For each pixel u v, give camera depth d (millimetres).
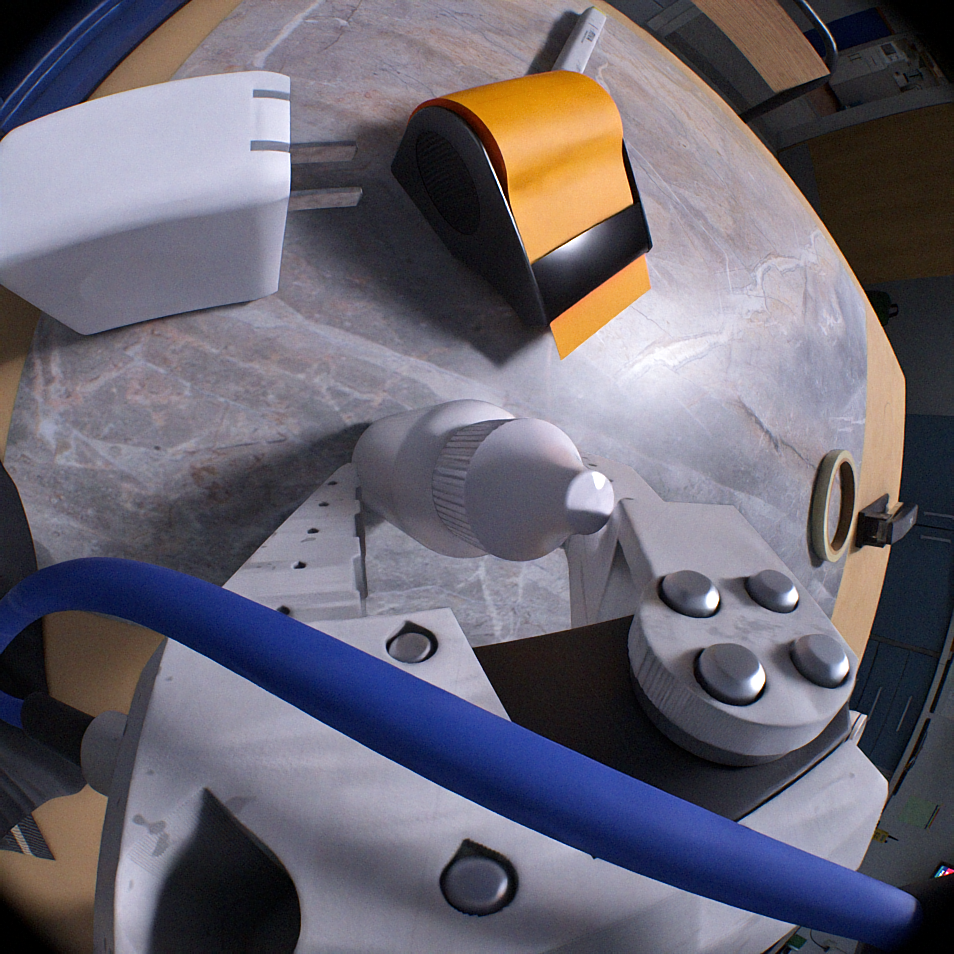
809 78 369
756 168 232
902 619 1112
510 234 114
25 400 84
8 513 80
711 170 205
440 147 105
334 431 130
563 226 124
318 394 127
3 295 75
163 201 51
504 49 140
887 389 401
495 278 134
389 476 86
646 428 187
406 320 137
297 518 69
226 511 118
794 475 261
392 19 116
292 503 127
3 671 77
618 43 169
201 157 51
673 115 190
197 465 113
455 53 131
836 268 303
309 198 78
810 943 981
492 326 150
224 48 91
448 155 105
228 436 116
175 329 106
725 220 211
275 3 94
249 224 67
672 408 194
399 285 135
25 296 53
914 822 936
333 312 126
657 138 183
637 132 177
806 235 269
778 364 242
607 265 140
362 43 114
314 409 127
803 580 288
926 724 897
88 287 64
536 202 114
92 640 99
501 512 65
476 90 95
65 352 90
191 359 109
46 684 89
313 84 110
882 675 1116
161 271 74
